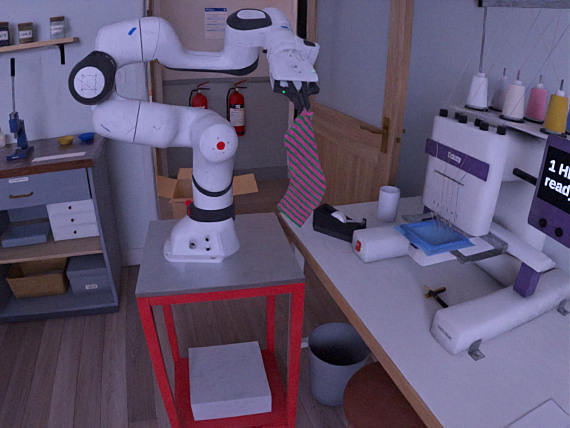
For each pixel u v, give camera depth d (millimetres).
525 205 883
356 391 977
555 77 909
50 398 1366
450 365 705
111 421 1319
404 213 1387
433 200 846
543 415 558
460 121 745
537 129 751
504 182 938
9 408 1271
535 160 802
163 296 910
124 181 2183
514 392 621
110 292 1965
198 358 1386
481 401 612
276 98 3628
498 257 954
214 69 953
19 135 1594
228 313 2021
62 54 1766
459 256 802
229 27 868
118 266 2103
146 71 2013
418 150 1611
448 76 1358
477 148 695
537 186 617
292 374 1127
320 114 2154
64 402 1362
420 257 871
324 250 1129
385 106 1526
